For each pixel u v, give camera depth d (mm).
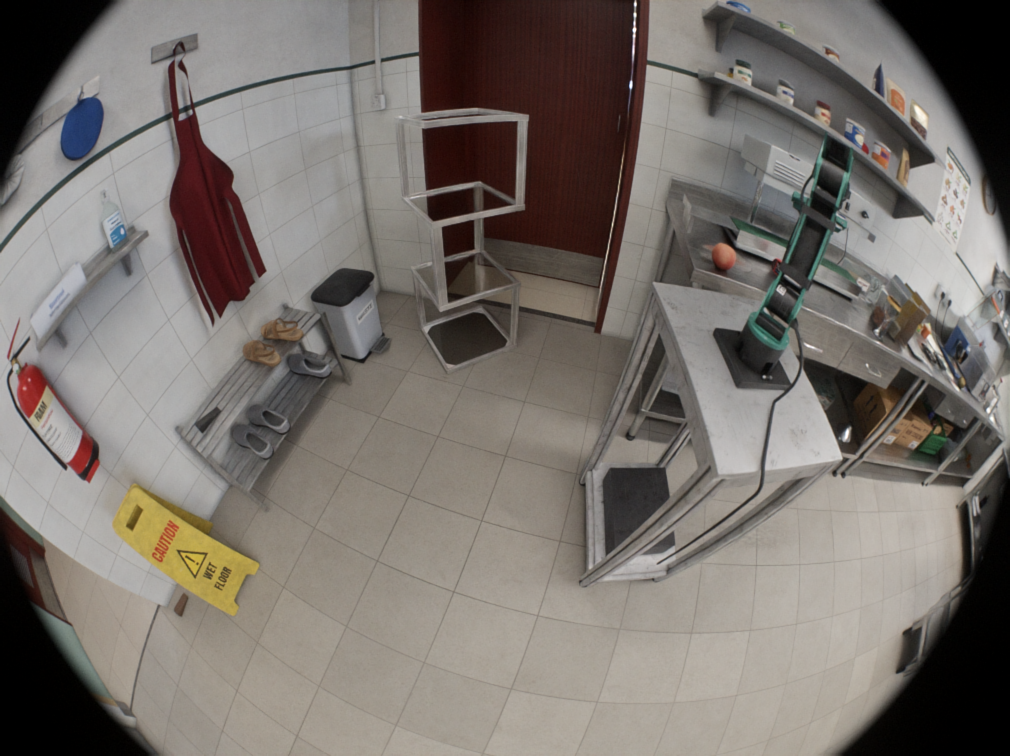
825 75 528
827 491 1142
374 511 1243
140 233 555
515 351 1883
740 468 393
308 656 771
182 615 704
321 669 744
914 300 552
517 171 1224
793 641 655
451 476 1371
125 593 612
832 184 310
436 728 633
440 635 910
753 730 392
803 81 636
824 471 405
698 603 925
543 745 582
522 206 1341
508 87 1557
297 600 930
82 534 364
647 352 811
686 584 993
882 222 796
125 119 353
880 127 490
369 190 1774
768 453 404
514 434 1519
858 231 673
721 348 558
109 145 344
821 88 599
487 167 1961
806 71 588
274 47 769
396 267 2116
